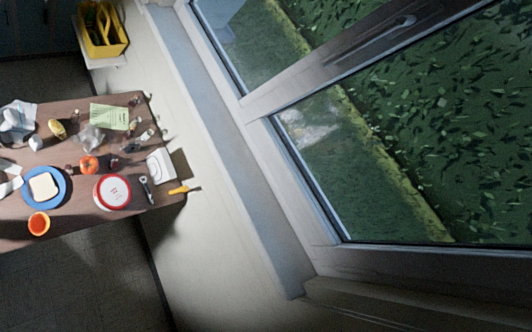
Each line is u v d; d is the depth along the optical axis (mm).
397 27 417
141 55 1218
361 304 538
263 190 750
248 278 833
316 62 569
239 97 818
